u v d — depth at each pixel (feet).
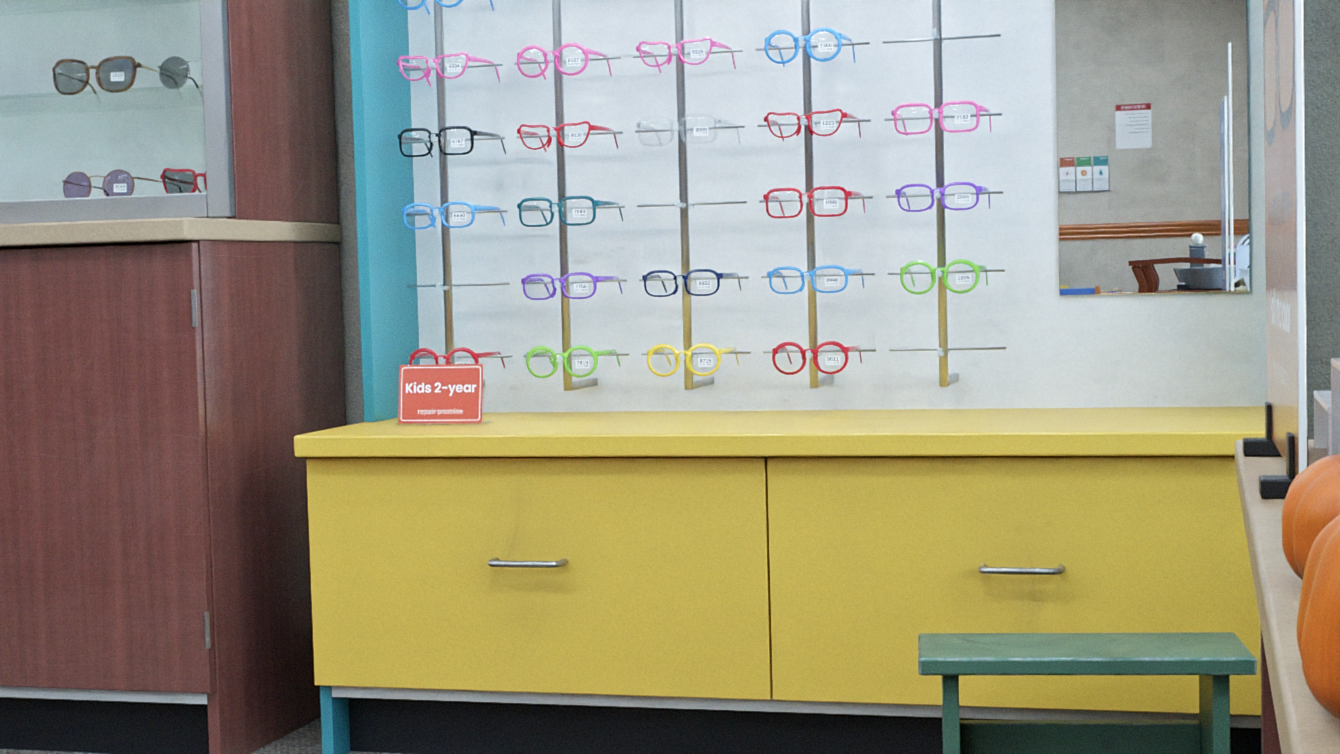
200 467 8.722
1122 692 7.934
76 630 8.940
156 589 8.817
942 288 8.831
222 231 8.898
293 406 9.601
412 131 9.371
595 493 8.479
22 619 9.011
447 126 9.320
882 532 8.155
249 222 9.152
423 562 8.713
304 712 9.679
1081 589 7.952
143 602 8.839
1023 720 7.377
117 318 8.786
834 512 8.204
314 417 9.827
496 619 8.637
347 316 10.204
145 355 8.760
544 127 9.188
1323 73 8.859
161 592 8.812
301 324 9.697
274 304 9.417
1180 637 7.248
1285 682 2.527
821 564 8.233
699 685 8.407
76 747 9.256
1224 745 6.944
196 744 9.085
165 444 8.761
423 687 8.750
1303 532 3.160
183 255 8.679
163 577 8.804
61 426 8.895
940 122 8.698
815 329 8.997
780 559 8.278
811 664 8.271
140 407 8.782
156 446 8.773
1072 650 7.061
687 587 8.395
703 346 9.052
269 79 9.394
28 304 8.902
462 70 9.287
